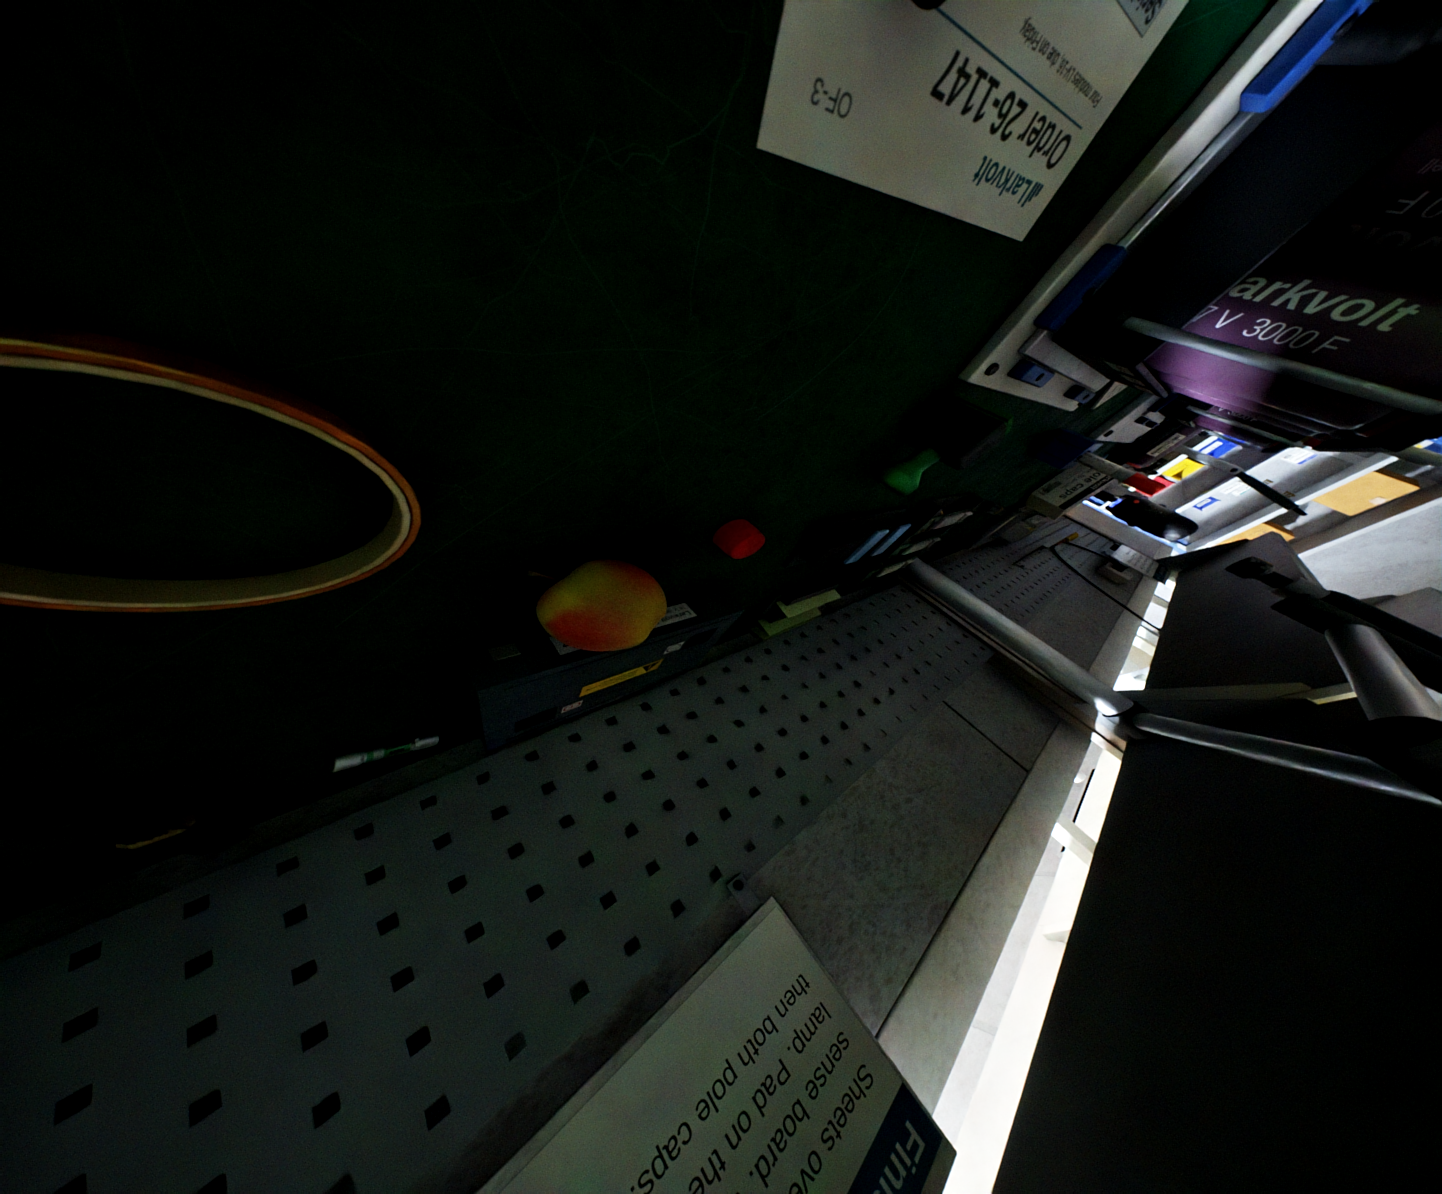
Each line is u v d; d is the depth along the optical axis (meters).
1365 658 0.307
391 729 0.245
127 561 0.099
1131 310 0.193
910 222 0.131
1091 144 0.142
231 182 0.063
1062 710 0.652
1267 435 0.516
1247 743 0.346
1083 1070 0.262
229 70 0.055
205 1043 0.203
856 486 0.297
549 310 0.099
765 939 0.295
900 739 0.487
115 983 0.209
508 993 0.245
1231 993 0.256
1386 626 0.394
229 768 0.193
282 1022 0.214
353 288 0.079
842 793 0.455
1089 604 1.096
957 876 0.421
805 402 0.182
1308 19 0.133
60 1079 0.186
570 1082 0.251
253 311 0.075
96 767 0.150
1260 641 0.650
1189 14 0.120
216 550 0.107
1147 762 0.524
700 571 0.282
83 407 0.074
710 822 0.353
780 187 0.103
